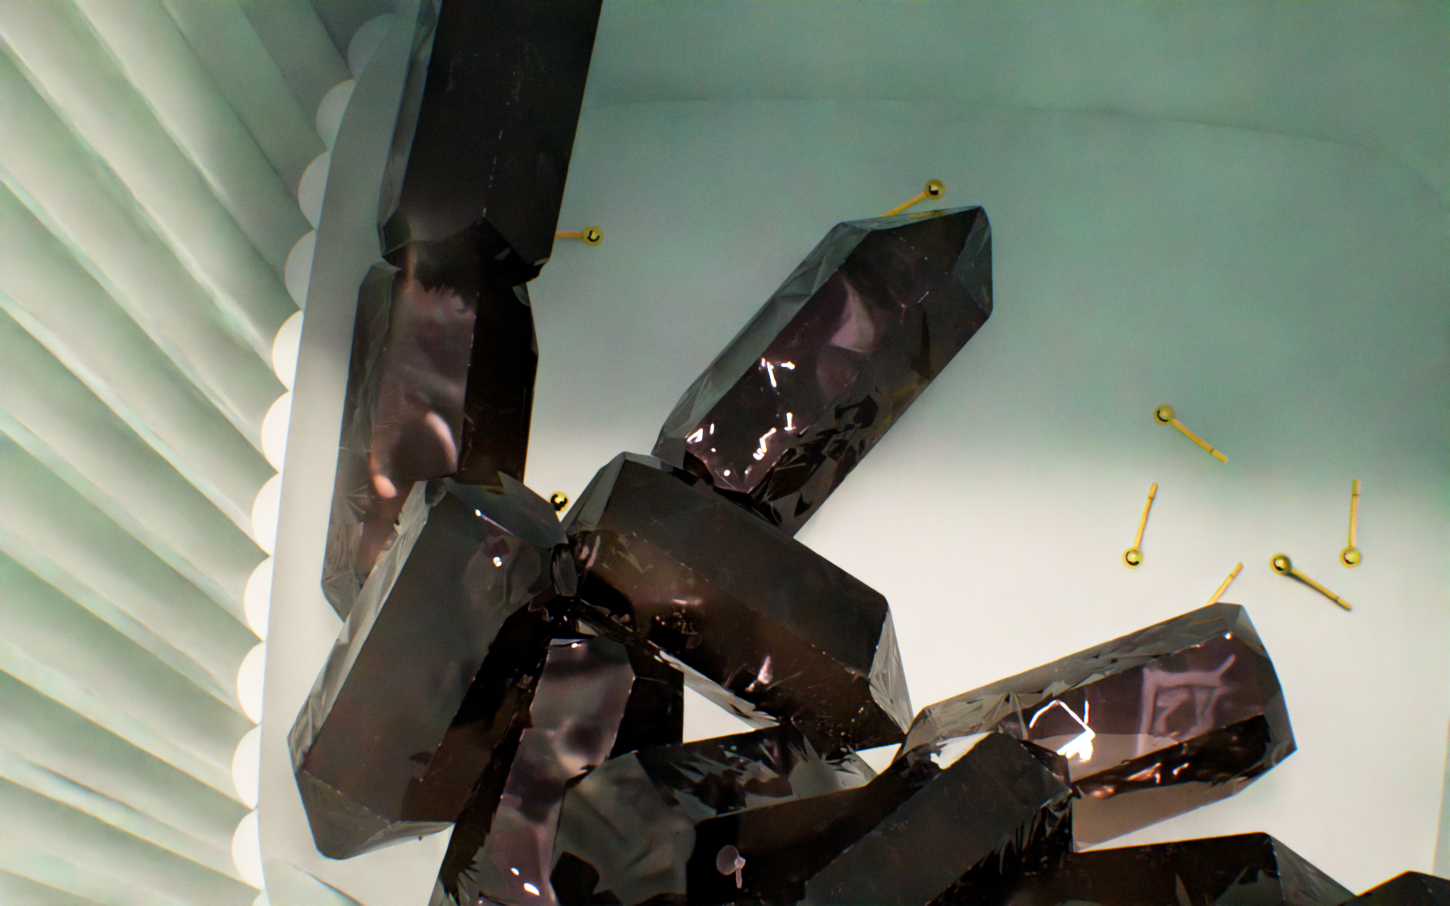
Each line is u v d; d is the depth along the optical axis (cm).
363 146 54.7
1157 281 55.8
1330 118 55.9
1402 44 55.1
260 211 51.8
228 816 51.1
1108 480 55.2
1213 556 54.9
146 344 46.6
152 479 47.6
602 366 56.2
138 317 46.9
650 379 56.1
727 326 56.2
